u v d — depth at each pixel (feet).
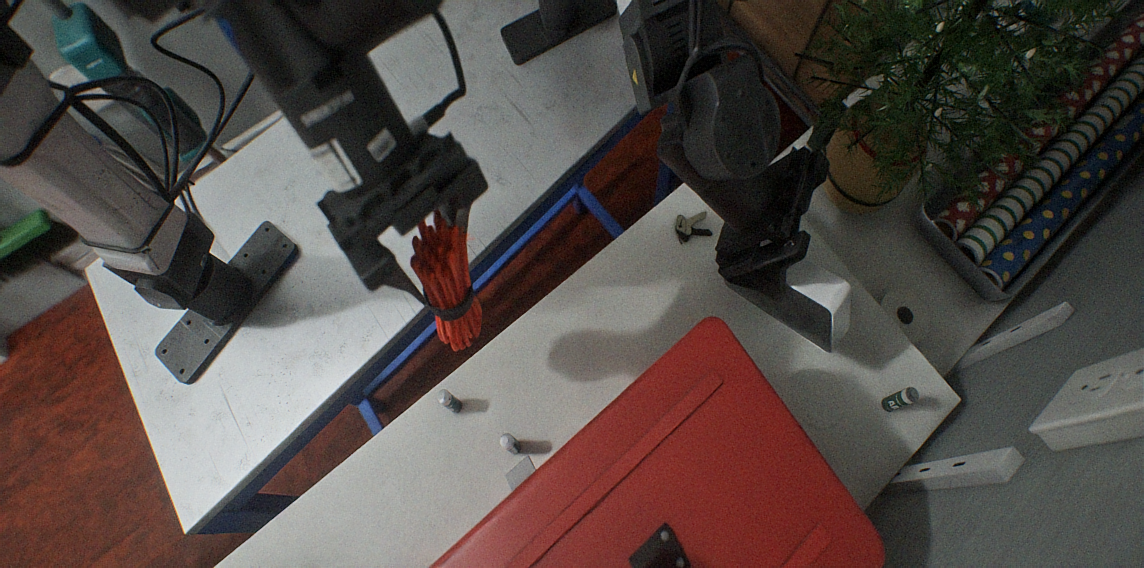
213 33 4.639
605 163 5.554
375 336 1.926
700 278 1.964
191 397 1.869
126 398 4.805
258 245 2.058
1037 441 1.241
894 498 1.650
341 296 1.994
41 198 1.216
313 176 2.213
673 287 1.955
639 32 1.209
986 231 2.227
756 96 1.047
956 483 1.368
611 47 2.413
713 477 1.110
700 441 1.139
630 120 2.341
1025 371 1.636
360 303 1.979
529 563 1.057
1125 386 0.994
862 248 2.377
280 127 2.322
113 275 2.074
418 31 2.508
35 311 5.123
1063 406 1.127
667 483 1.109
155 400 1.870
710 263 1.986
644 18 1.159
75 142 1.171
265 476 1.853
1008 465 1.213
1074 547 0.872
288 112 0.791
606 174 5.501
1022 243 2.197
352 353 1.905
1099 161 2.330
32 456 4.637
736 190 1.308
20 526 4.413
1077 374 1.192
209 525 1.766
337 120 0.798
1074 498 0.971
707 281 1.958
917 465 1.605
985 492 1.242
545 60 2.401
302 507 1.718
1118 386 1.019
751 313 1.903
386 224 0.847
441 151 0.883
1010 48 1.489
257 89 5.234
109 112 4.516
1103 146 2.375
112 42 3.765
